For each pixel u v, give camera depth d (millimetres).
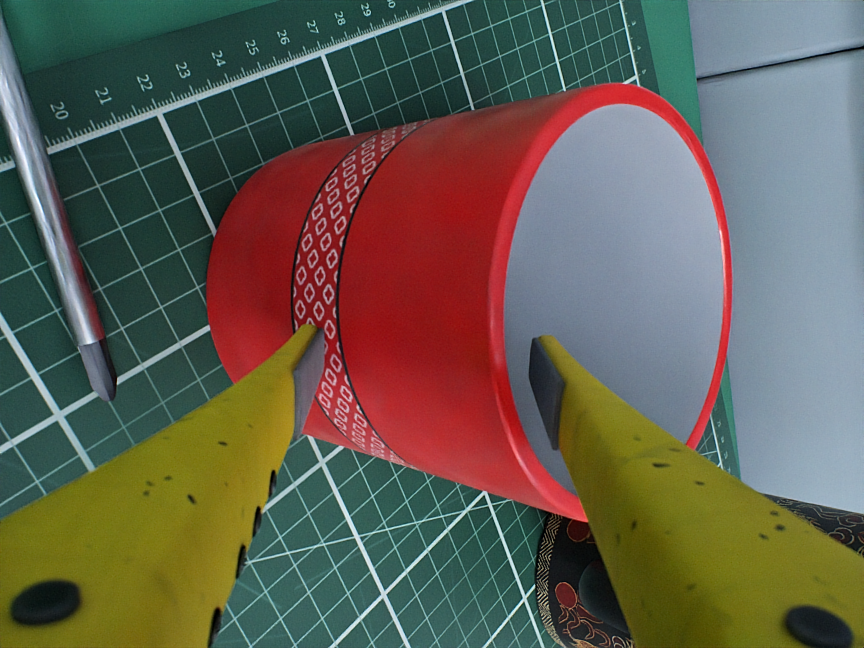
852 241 330
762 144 343
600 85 124
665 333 169
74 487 69
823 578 60
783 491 397
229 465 78
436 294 115
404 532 224
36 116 148
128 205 162
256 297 156
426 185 124
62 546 58
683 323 166
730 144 353
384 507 218
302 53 191
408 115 217
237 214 170
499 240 107
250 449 85
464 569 244
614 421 94
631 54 297
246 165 181
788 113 330
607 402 101
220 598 72
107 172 158
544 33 258
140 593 55
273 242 153
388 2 209
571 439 105
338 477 206
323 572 204
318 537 202
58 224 144
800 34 316
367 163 143
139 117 163
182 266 171
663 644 65
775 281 361
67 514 63
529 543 268
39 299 151
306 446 198
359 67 203
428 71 221
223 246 169
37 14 151
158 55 165
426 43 220
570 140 157
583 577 219
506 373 110
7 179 145
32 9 150
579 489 99
